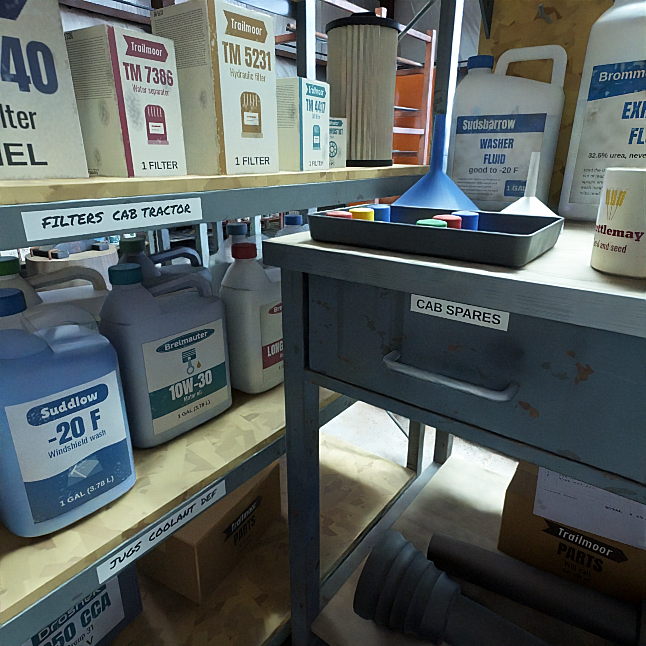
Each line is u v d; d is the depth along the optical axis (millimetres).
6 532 596
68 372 551
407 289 516
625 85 710
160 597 1005
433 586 799
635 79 701
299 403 707
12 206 424
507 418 511
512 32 969
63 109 511
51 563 552
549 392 476
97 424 591
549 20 911
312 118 760
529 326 470
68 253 2367
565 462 486
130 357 692
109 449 612
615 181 433
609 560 890
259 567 1075
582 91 756
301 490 761
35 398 529
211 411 825
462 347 520
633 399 432
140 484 679
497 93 848
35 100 490
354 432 1801
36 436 540
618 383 436
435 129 754
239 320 871
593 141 754
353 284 587
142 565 1051
